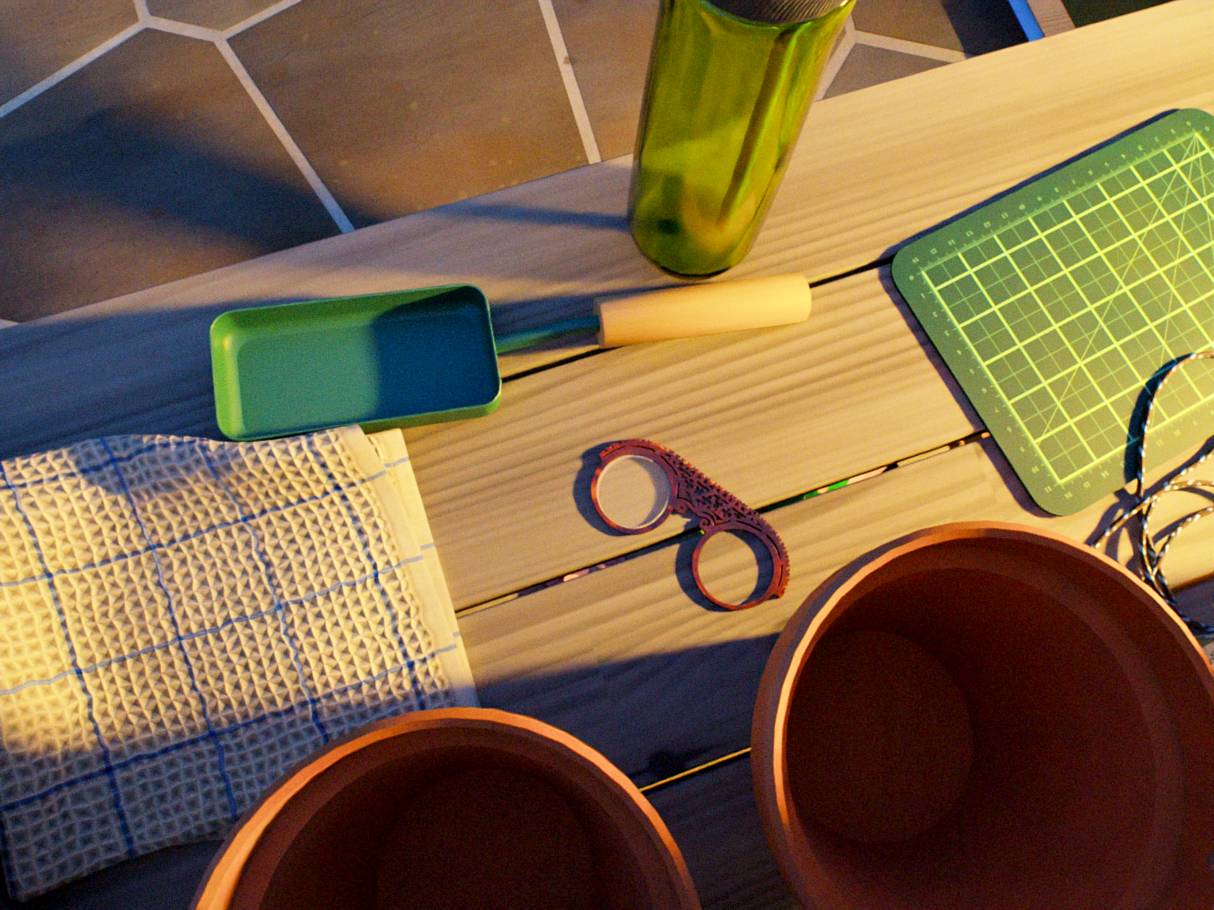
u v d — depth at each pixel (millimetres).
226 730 423
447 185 1437
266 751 423
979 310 509
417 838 421
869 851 419
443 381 480
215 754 421
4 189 1395
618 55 1516
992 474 489
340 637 433
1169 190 535
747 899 429
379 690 433
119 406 472
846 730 443
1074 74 556
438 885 416
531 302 499
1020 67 555
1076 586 348
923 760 442
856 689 448
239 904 306
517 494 471
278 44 1484
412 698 436
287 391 467
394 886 415
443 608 452
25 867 380
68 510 425
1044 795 388
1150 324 513
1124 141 542
